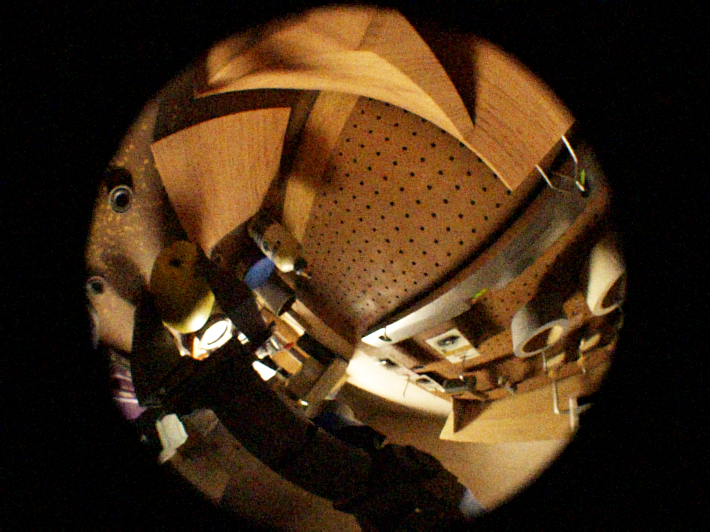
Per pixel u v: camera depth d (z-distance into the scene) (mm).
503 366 212
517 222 92
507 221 110
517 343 108
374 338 357
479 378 286
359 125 133
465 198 132
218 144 70
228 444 722
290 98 90
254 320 83
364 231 239
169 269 50
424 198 162
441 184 140
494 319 185
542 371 118
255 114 74
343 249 284
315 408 115
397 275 255
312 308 511
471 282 158
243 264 279
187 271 62
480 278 148
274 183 211
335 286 364
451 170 122
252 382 64
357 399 2474
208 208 123
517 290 137
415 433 1216
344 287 348
